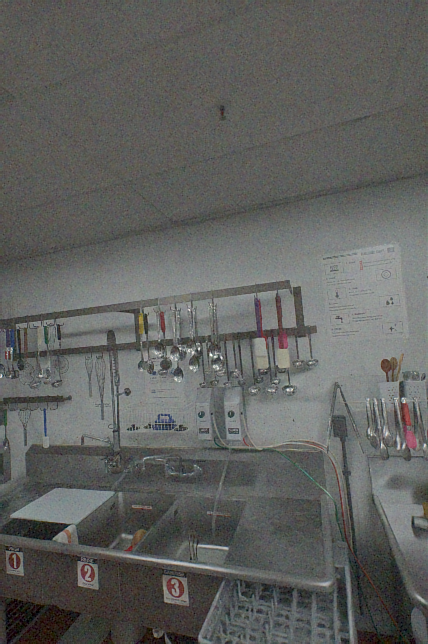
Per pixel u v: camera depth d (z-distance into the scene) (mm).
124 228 2259
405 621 1671
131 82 1043
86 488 2306
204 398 2092
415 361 1807
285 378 2025
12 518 1957
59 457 2461
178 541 1983
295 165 1625
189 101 1143
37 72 980
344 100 1202
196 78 1048
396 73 1095
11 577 1704
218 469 2067
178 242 2295
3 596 1725
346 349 1921
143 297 2366
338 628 1157
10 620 2061
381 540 1826
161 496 2113
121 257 2439
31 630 2177
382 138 1457
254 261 2117
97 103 1118
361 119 1313
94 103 1117
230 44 939
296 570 1319
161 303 2004
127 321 2401
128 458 2167
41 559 1644
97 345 2476
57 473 2461
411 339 1817
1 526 1875
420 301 1811
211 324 1836
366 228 1913
